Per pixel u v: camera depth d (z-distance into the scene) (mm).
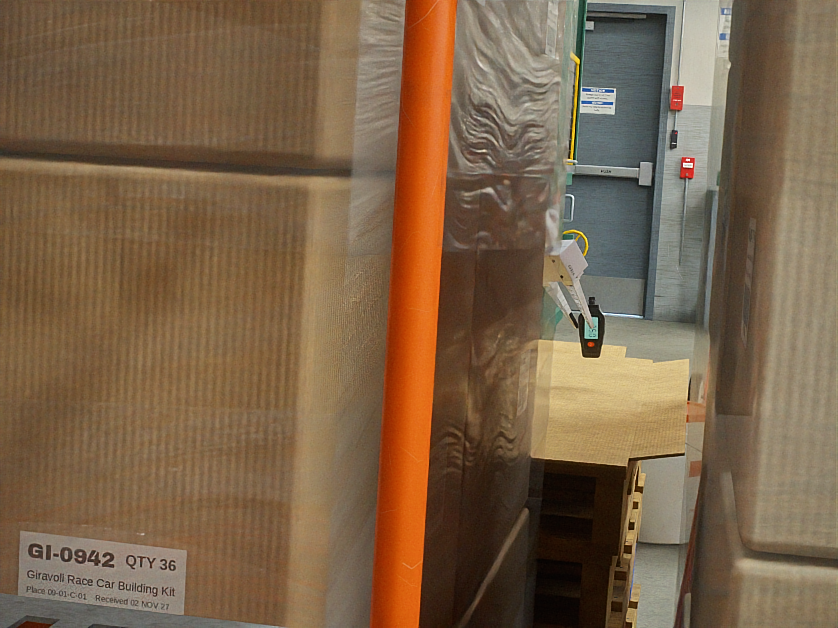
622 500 2042
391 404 737
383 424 743
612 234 10752
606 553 2052
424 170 722
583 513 2296
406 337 730
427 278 729
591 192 10752
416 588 749
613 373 2961
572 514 2285
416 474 739
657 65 10590
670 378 2874
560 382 2791
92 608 765
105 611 762
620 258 10757
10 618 741
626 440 2223
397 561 742
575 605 2177
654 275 10559
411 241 725
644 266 10732
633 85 10632
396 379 734
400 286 730
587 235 10785
